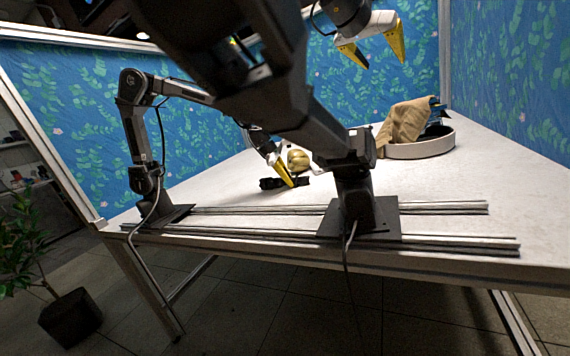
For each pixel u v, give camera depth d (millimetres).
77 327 1198
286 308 1059
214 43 142
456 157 559
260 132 603
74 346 1191
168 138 1150
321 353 833
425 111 574
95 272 1912
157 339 1090
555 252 251
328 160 341
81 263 2162
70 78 815
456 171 490
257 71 167
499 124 624
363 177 336
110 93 928
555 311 760
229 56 176
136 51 1030
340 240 361
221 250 526
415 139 606
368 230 331
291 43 122
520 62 498
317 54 1283
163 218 633
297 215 496
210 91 164
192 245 567
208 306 1202
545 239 270
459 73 917
